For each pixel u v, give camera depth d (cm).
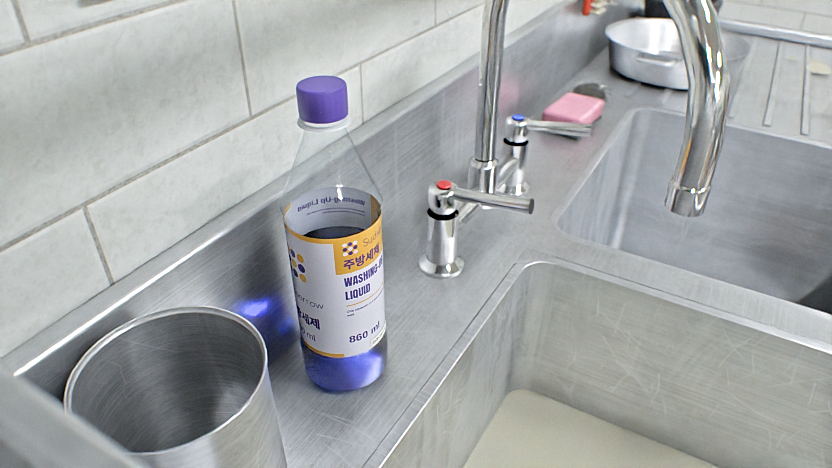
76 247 36.5
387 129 60.7
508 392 79.3
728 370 62.6
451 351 56.3
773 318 59.7
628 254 68.9
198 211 44.7
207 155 43.8
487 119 65.2
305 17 48.6
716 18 34.5
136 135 38.0
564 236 71.9
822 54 132.5
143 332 38.5
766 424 63.4
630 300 64.7
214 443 31.4
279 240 50.5
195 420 44.5
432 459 58.0
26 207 32.9
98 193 36.8
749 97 109.5
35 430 12.9
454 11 70.9
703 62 34.5
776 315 60.0
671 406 69.0
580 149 91.0
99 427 36.5
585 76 117.6
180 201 42.9
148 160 39.4
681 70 107.9
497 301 62.2
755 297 62.4
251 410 33.2
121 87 36.0
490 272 66.1
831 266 101.2
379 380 53.3
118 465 12.3
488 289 63.7
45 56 31.4
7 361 33.4
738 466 68.2
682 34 35.2
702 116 35.3
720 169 103.3
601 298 66.6
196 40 39.9
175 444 44.5
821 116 102.7
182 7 38.1
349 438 48.2
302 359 55.4
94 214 37.0
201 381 42.6
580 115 93.0
